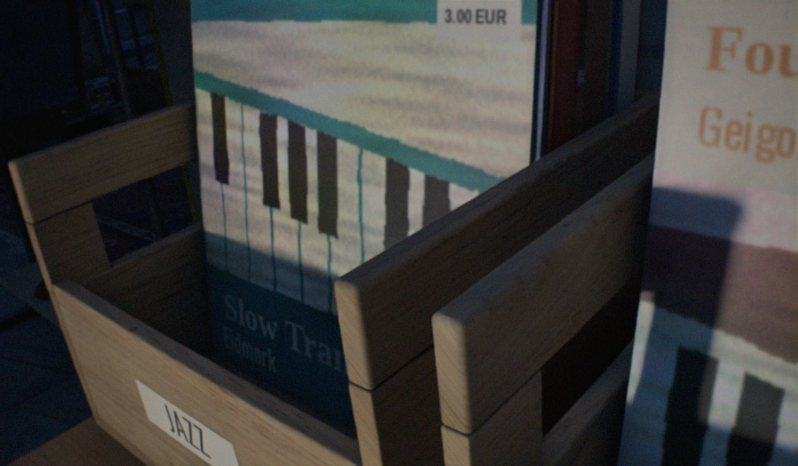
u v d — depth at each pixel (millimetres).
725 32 281
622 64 439
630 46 444
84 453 552
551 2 358
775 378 296
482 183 402
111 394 515
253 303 577
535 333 272
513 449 280
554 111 389
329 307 514
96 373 521
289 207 520
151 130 556
